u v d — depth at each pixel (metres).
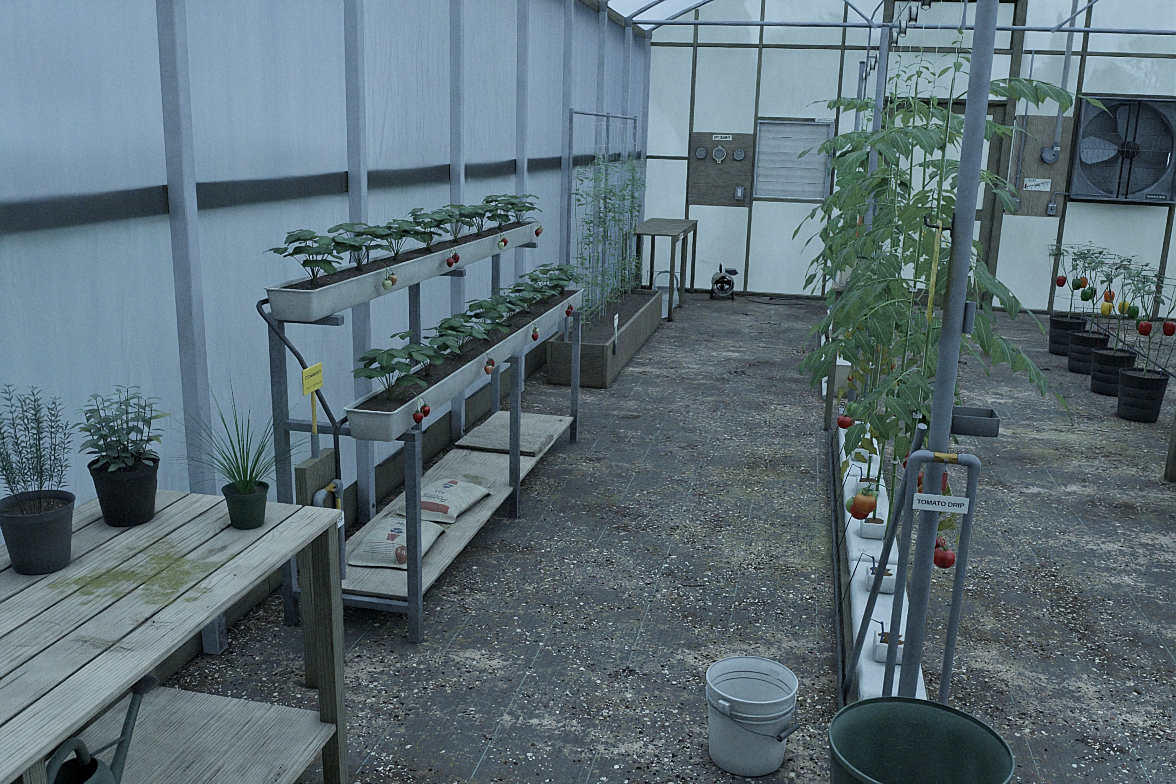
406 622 3.587
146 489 2.330
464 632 3.529
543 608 3.725
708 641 3.516
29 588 2.006
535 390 6.839
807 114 10.664
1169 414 6.704
